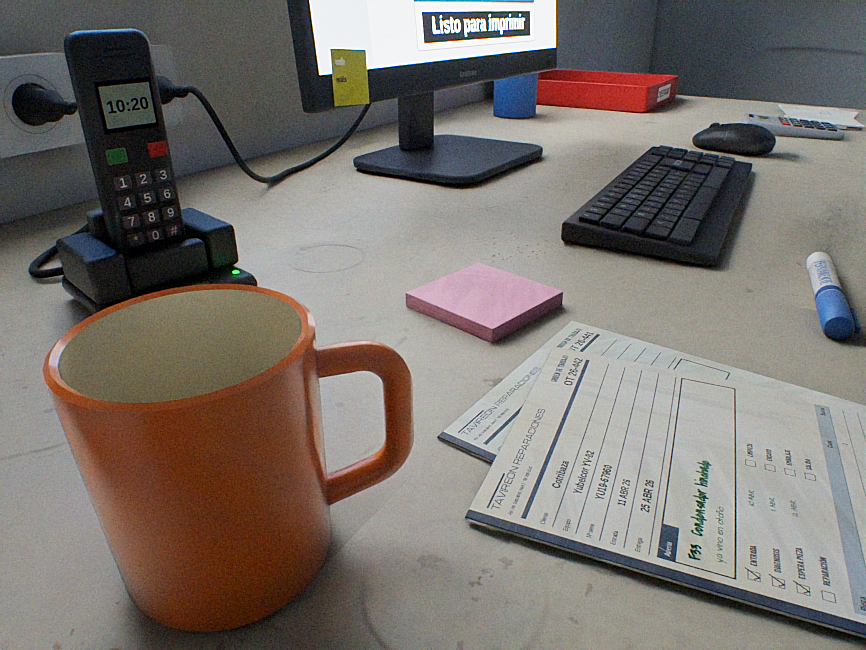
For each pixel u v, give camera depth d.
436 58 0.684
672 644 0.195
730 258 0.496
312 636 0.199
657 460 0.270
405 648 0.195
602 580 0.218
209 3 0.735
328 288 0.448
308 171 0.769
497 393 0.321
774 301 0.423
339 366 0.204
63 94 0.580
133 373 0.217
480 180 0.701
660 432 0.287
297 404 0.182
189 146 0.763
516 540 0.235
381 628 0.202
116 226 0.387
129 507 0.172
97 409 0.155
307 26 0.527
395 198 0.656
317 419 0.199
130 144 0.374
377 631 0.201
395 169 0.723
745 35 2.217
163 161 0.392
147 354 0.220
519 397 0.318
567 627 0.201
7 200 0.600
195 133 0.765
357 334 0.384
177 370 0.229
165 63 0.661
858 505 0.243
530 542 0.234
